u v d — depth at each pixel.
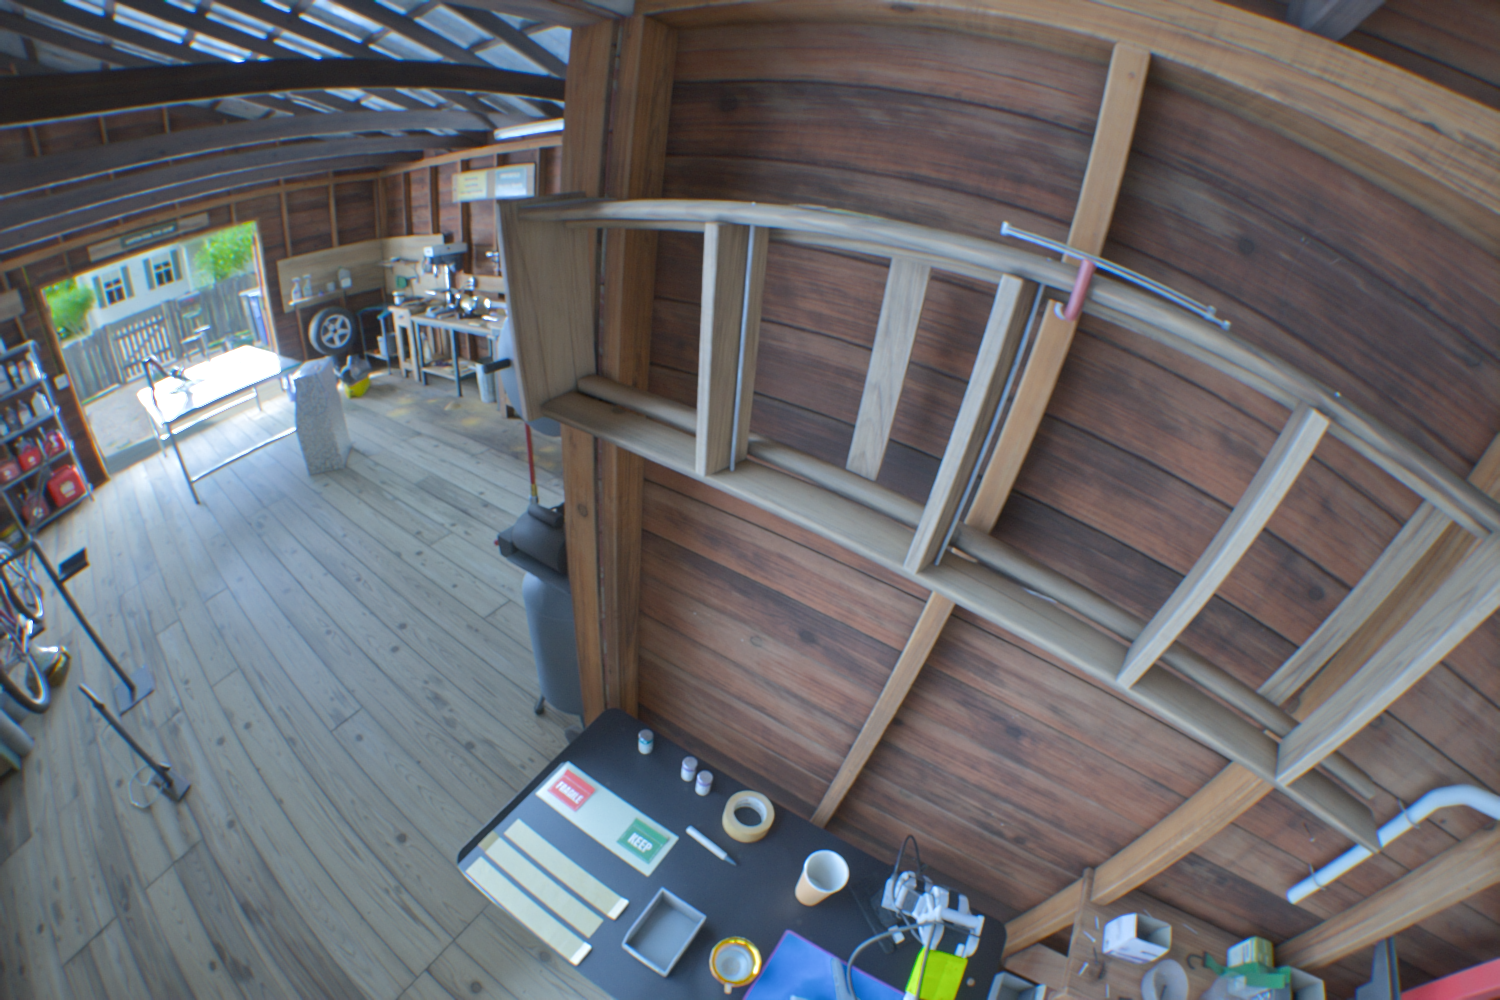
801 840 1.152
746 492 0.679
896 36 0.400
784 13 0.412
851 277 0.637
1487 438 0.208
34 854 1.033
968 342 0.604
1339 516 0.394
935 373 0.654
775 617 1.070
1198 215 0.349
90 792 1.354
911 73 0.426
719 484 0.696
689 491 1.015
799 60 0.474
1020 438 0.562
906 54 0.411
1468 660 0.297
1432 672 0.346
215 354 6.679
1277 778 0.423
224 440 3.940
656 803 1.187
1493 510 0.152
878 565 0.875
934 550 0.591
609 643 1.295
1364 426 0.219
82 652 1.865
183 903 1.223
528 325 0.702
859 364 0.705
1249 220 0.312
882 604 0.911
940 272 0.572
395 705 2.108
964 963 0.649
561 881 1.015
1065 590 0.578
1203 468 0.500
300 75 0.984
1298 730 0.428
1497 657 0.261
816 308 0.690
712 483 0.701
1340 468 0.371
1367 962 0.529
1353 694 0.340
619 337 0.796
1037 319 0.538
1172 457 0.521
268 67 0.870
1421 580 0.309
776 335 0.746
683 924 0.977
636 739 1.314
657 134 0.610
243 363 3.521
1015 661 0.816
